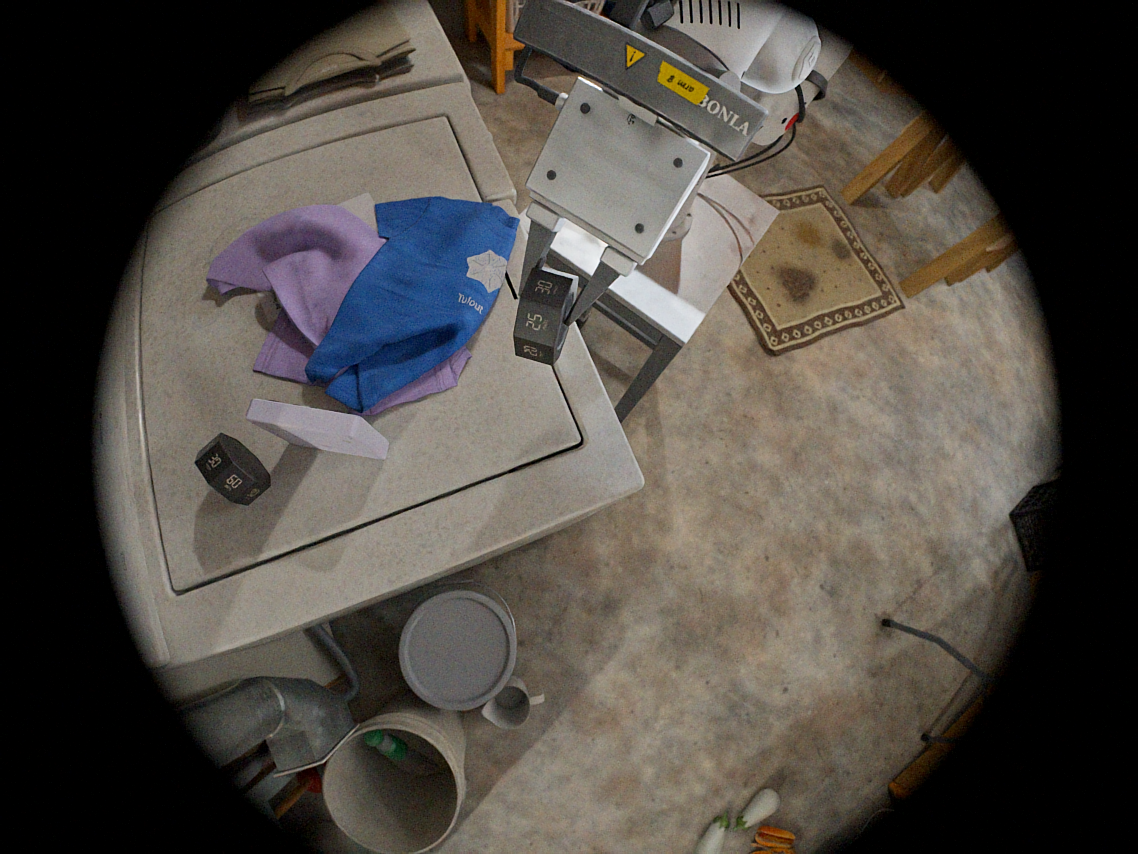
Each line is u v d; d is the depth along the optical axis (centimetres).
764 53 23.6
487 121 174.0
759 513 145.1
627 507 139.4
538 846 110.1
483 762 114.7
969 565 152.2
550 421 47.4
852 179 198.4
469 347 48.3
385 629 120.4
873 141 212.4
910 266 188.3
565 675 124.0
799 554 143.4
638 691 125.5
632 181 25.0
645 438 146.4
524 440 46.4
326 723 73.6
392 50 56.0
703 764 122.1
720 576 137.8
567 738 119.5
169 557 38.1
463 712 117.6
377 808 90.0
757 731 126.6
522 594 128.3
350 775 90.4
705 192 75.1
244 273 45.7
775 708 129.2
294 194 50.5
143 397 41.7
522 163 169.9
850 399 162.5
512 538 43.8
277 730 61.9
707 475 146.0
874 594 143.5
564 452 48.9
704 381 155.1
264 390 43.9
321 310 44.8
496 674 99.8
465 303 46.8
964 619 146.1
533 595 128.6
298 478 42.2
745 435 151.9
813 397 160.1
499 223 51.5
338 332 44.6
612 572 133.5
